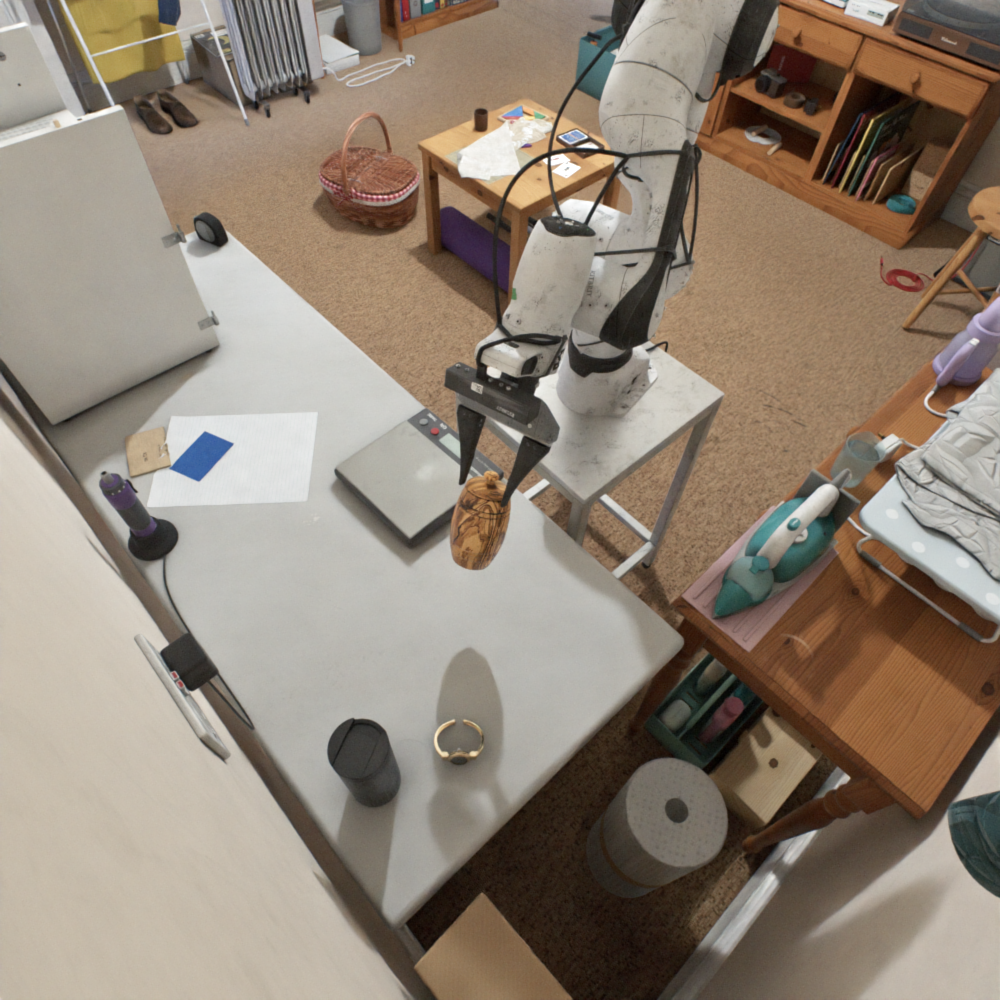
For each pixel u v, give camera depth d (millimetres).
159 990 217
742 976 1154
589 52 3508
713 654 1194
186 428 1306
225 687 1023
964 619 1111
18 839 199
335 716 1001
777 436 2309
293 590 1117
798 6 2699
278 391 1369
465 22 4155
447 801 939
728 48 872
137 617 920
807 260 2879
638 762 1684
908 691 1038
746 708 1765
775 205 3110
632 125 826
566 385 1361
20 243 1062
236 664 1042
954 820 535
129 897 246
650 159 831
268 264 2761
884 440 1267
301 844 888
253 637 1068
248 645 1060
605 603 1119
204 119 3404
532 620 1098
